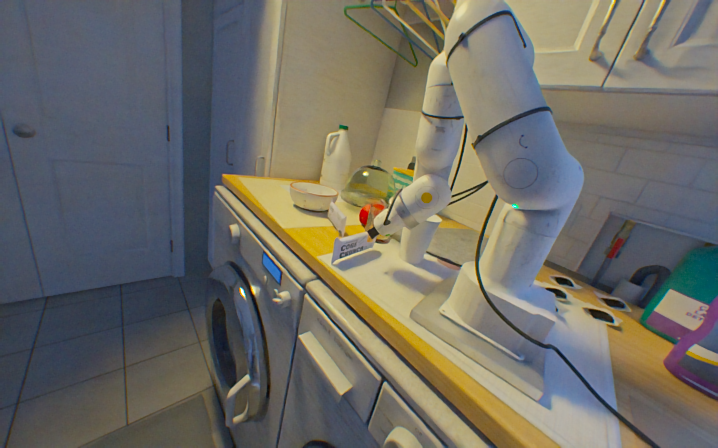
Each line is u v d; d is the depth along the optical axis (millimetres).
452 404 333
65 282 1489
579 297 652
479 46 282
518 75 262
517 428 277
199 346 1400
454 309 415
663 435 312
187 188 1712
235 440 1020
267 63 1016
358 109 1276
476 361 356
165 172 1600
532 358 350
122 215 1545
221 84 1460
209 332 971
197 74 1515
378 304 428
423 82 1206
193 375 1248
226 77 1388
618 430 304
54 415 987
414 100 1249
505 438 277
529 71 261
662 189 691
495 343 366
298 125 1100
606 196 772
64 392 1064
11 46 1078
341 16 1039
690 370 411
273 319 652
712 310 403
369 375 388
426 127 447
